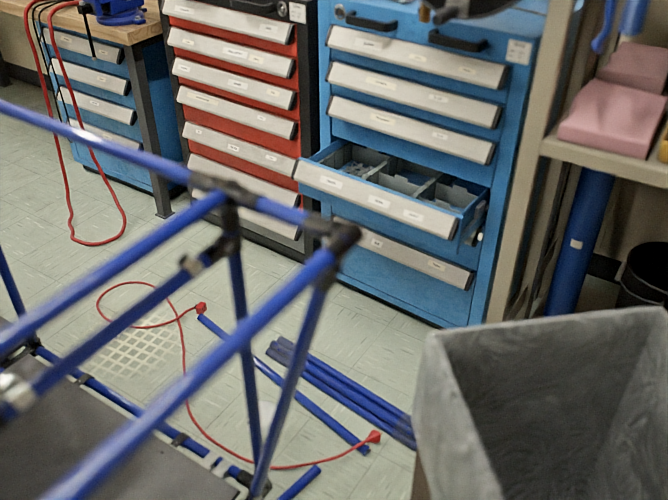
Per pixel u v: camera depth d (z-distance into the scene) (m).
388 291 2.152
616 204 2.179
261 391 1.927
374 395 1.847
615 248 2.265
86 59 2.514
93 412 1.672
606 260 2.302
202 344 2.084
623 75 1.490
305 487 1.669
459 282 1.897
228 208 1.012
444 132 1.687
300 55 1.878
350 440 1.759
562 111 1.558
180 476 1.521
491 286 1.908
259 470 1.356
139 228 2.610
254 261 2.436
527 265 1.849
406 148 1.806
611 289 2.307
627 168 1.233
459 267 1.901
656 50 1.609
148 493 1.485
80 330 2.135
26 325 0.757
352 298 2.266
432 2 1.298
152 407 0.655
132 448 0.626
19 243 2.526
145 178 2.714
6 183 2.892
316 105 1.986
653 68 1.512
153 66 2.443
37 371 1.785
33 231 2.592
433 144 1.702
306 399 1.867
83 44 2.441
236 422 1.835
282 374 1.981
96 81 2.503
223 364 0.717
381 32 1.663
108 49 2.380
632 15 1.080
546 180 1.677
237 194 0.986
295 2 1.794
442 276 1.924
